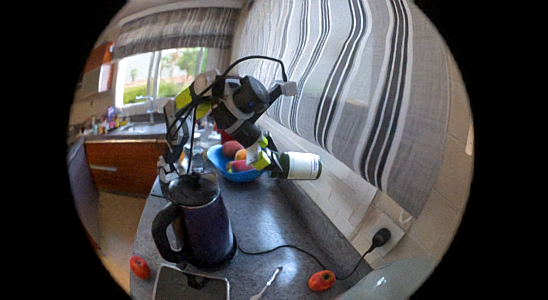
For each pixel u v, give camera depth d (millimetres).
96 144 815
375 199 268
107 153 936
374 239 212
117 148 996
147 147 1162
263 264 333
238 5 1212
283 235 449
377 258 216
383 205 244
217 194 280
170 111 342
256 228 465
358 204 311
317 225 432
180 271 235
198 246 245
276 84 307
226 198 587
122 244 624
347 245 304
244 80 262
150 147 1176
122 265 418
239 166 601
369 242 255
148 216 370
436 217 108
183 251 245
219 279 253
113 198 1050
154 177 1289
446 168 108
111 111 1122
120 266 389
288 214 551
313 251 387
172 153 424
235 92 267
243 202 583
